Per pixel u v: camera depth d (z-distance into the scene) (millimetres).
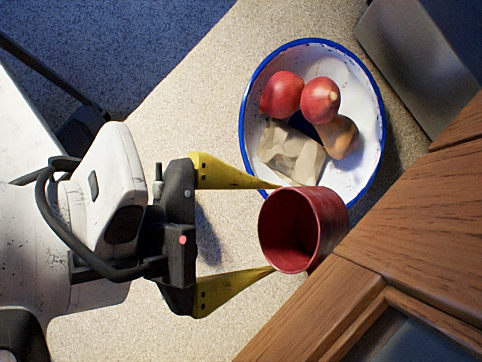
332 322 135
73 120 1305
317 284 180
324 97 590
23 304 234
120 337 693
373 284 133
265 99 643
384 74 682
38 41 1639
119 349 692
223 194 700
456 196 130
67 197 260
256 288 695
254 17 710
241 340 692
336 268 175
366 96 665
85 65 1635
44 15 1643
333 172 696
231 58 708
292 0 711
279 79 626
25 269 233
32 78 1634
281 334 168
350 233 198
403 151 701
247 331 692
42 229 241
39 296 241
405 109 704
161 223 266
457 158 156
